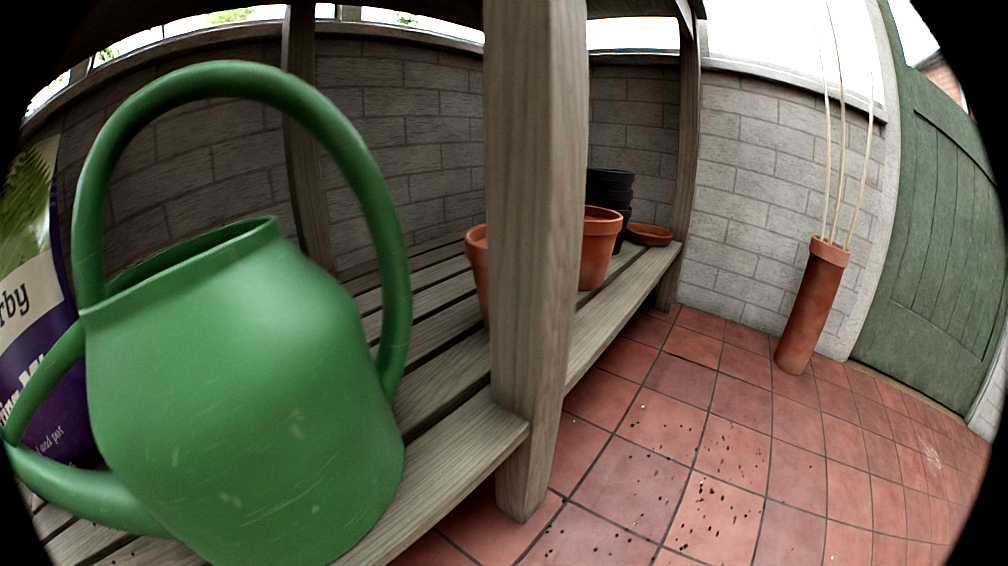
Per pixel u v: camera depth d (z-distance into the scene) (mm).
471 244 323
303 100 115
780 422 457
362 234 688
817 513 263
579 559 315
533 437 271
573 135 171
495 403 285
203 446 79
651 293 969
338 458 141
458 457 232
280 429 108
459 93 746
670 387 590
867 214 406
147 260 102
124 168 221
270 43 345
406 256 203
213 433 83
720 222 738
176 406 73
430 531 355
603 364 669
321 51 434
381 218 180
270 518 106
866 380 483
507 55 146
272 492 106
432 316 426
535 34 130
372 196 170
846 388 484
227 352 92
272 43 348
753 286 733
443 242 727
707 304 852
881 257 403
